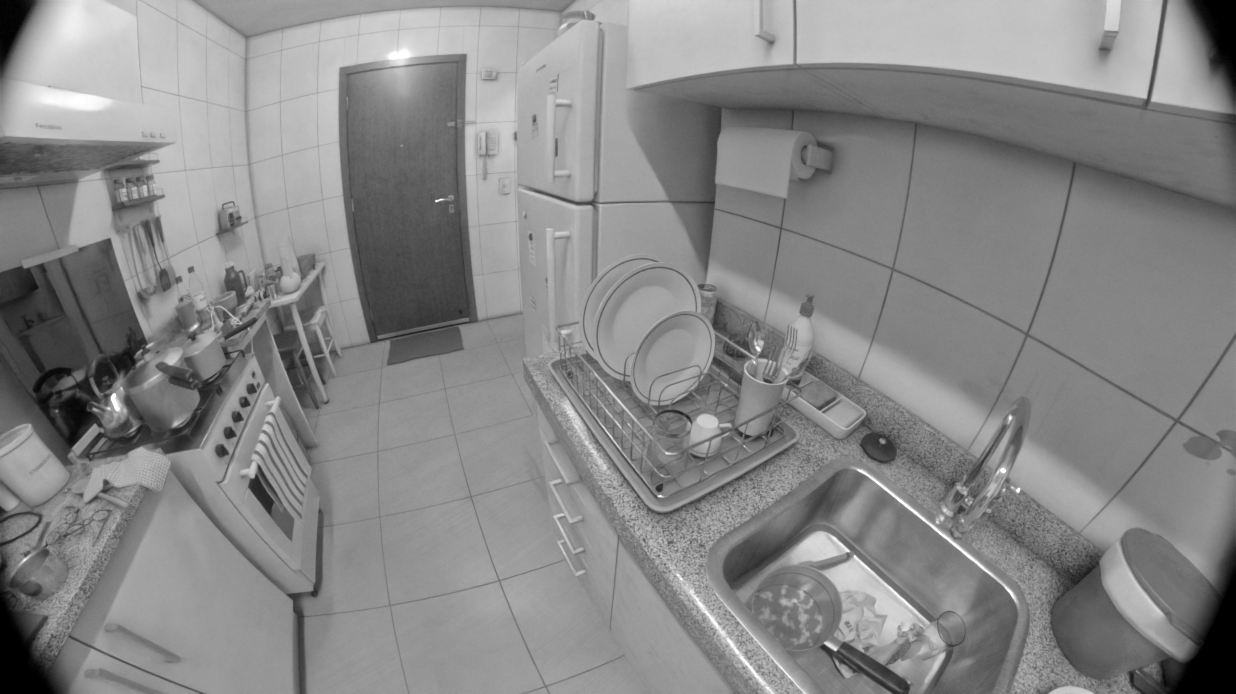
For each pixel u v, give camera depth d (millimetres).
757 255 906
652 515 506
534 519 1410
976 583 314
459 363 2455
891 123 494
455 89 2156
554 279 967
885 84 318
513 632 948
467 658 828
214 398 660
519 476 1621
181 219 898
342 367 2291
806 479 554
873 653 357
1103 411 216
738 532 470
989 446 367
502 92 2328
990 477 234
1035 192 288
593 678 819
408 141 2171
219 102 1050
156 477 347
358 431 1744
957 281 460
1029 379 344
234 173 1385
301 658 621
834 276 713
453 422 1916
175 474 459
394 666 731
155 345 605
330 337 2303
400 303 2649
